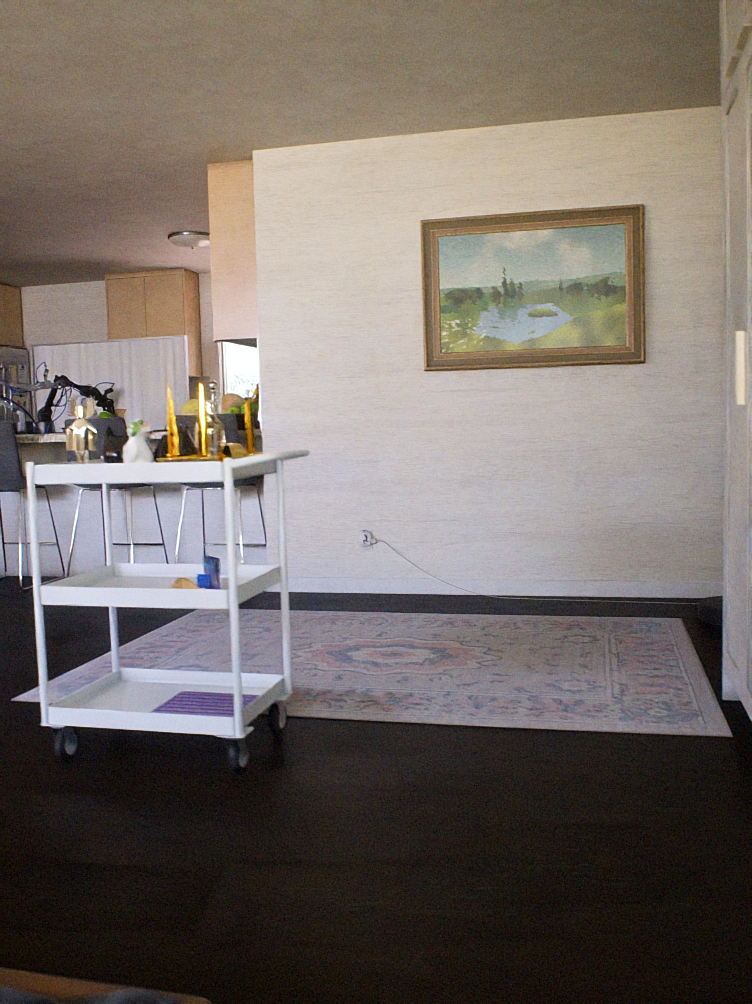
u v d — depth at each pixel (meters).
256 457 2.340
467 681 3.258
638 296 4.523
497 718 2.842
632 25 3.476
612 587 4.724
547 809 2.174
